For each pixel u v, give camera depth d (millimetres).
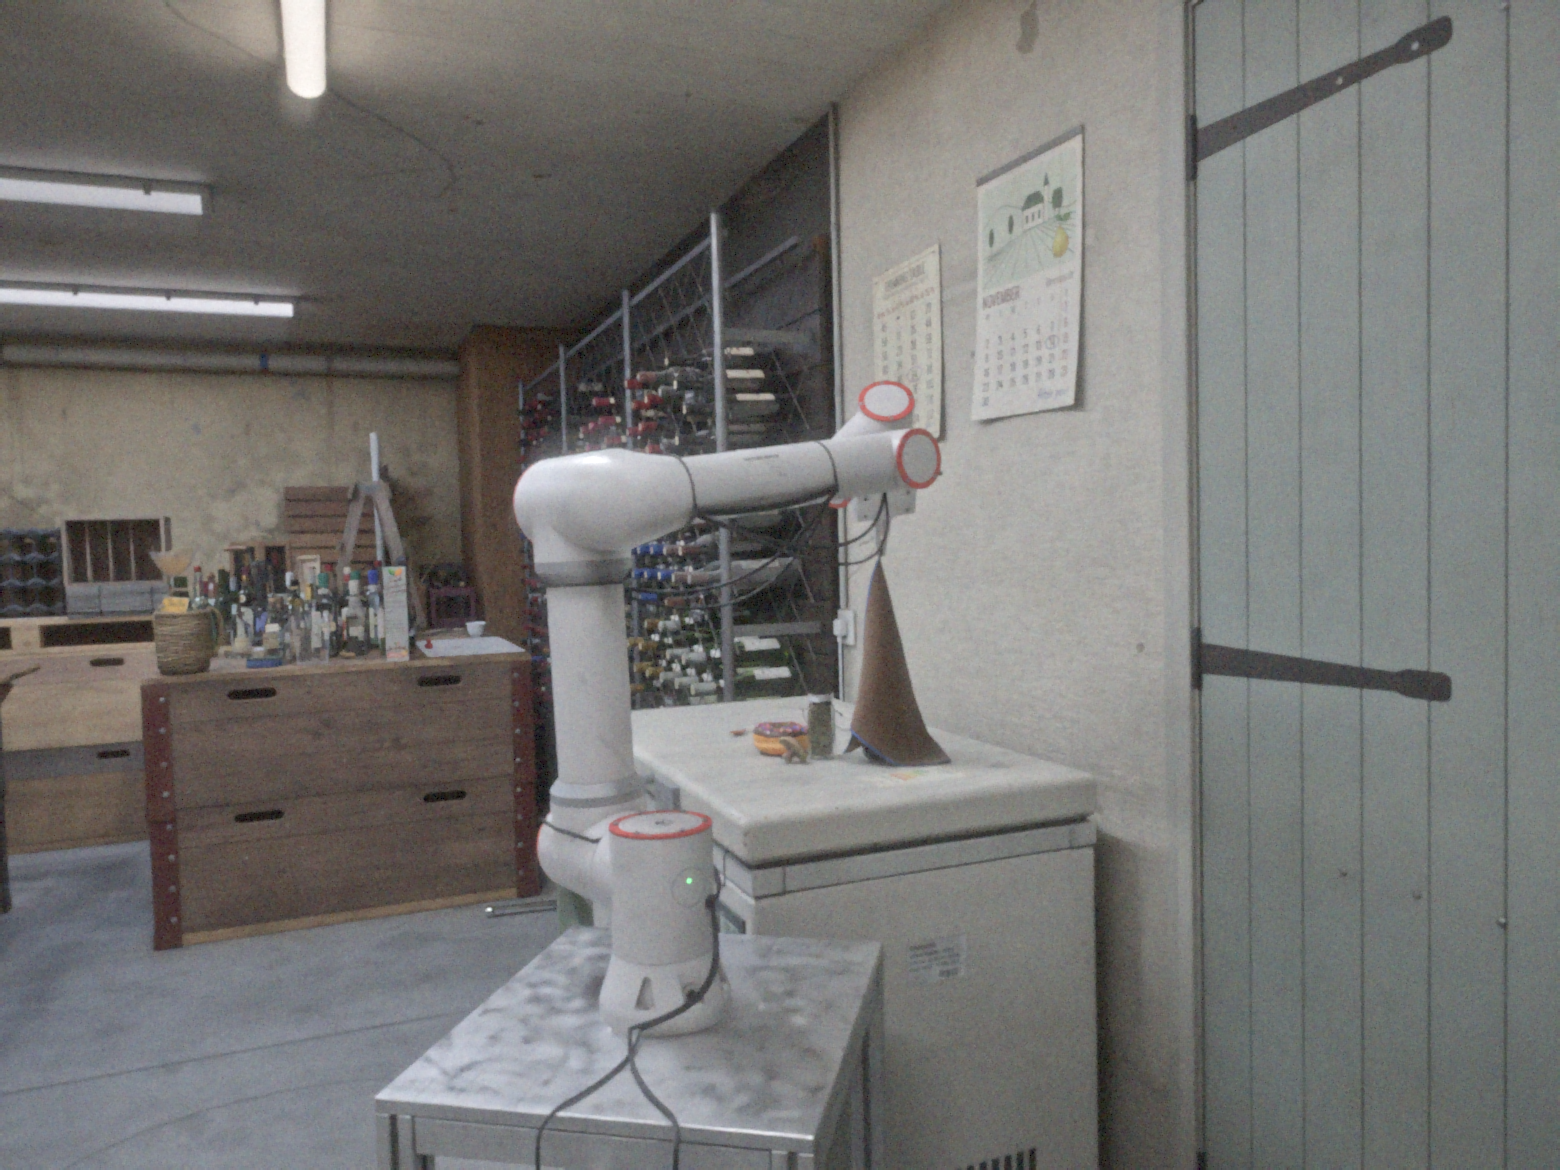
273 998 3081
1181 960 1684
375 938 3537
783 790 1654
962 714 2269
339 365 5635
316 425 5809
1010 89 2027
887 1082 1593
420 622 5174
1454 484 1263
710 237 2709
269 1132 2369
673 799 1762
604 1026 1209
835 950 1415
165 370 5535
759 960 1388
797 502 1302
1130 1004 1821
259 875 3585
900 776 1728
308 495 5472
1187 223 1622
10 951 3504
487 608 5294
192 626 3496
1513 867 1217
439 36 2290
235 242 3766
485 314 5033
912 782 1684
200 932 3526
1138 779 1781
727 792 1650
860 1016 1247
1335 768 1429
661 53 2396
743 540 2873
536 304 4852
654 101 2655
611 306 4837
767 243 3140
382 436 5935
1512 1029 1226
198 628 3510
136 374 5487
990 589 2156
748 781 1722
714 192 3359
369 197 3322
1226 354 1572
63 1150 2318
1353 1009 1418
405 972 3246
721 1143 993
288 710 3599
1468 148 1232
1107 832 1860
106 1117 2450
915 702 1870
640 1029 1169
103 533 4907
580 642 1296
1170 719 1684
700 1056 1133
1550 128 1149
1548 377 1161
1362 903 1401
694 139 2912
